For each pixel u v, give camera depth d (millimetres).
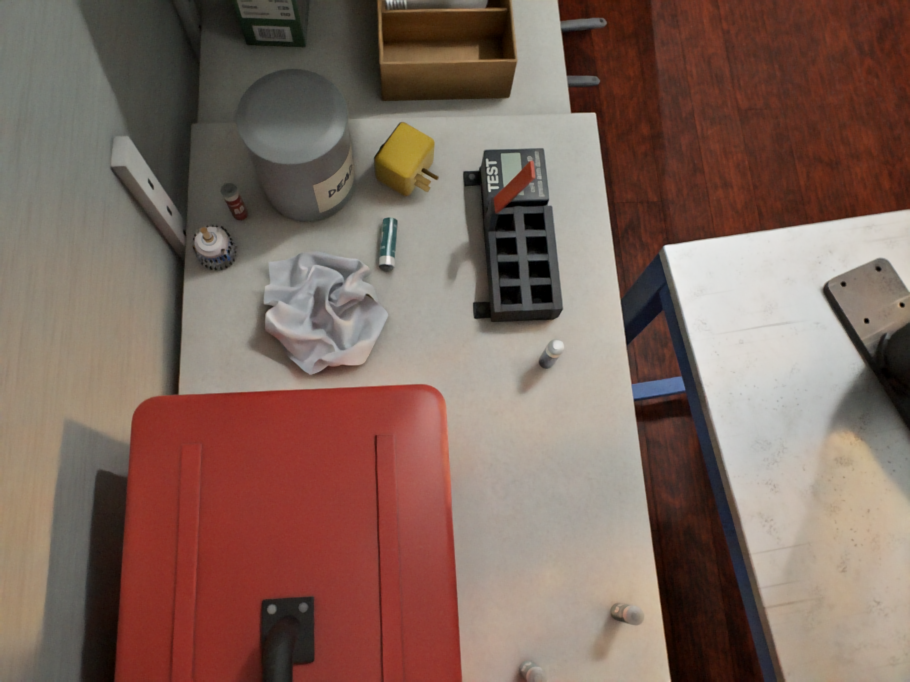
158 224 666
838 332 710
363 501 464
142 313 625
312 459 471
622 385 689
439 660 440
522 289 681
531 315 690
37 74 458
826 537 654
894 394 686
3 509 399
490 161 708
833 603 639
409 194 731
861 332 701
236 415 477
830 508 662
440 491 468
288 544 455
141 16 654
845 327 712
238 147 744
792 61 1823
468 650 618
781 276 725
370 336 676
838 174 1737
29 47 449
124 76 607
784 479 668
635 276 1642
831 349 705
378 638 442
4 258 410
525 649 620
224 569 450
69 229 493
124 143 574
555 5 834
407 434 478
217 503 461
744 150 1745
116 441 557
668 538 1482
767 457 673
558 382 688
